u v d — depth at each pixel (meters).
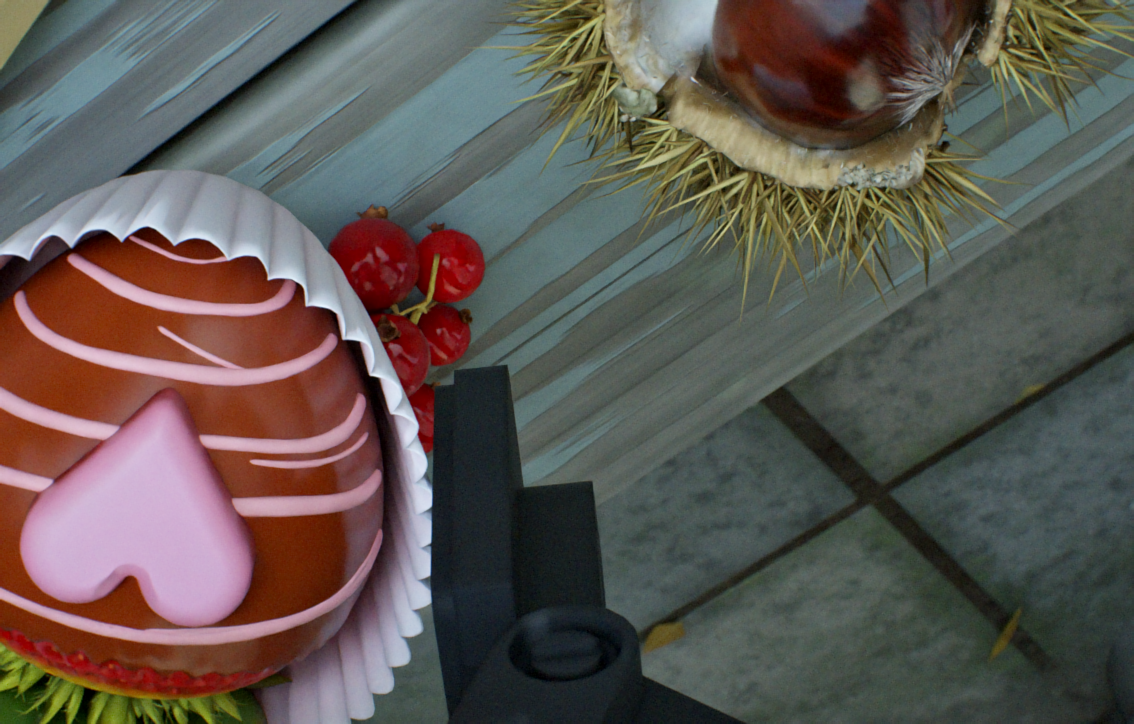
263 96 0.305
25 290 0.234
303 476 0.231
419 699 1.641
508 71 0.309
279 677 0.259
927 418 1.574
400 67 0.304
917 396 1.555
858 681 1.770
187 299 0.227
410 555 0.245
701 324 0.353
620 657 0.212
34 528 0.222
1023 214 0.354
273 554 0.230
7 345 0.230
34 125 0.295
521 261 0.334
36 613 0.229
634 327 0.349
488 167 0.320
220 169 0.308
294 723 0.259
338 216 0.319
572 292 0.341
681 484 1.554
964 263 0.359
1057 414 1.609
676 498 1.562
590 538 0.237
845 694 1.777
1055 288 1.517
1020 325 1.533
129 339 0.226
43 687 0.246
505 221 0.328
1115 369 1.592
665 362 0.356
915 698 1.807
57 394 0.226
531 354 0.348
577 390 0.355
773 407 1.529
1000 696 1.838
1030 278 1.504
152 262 0.229
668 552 1.600
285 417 0.229
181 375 0.225
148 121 0.299
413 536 0.247
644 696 0.216
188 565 0.224
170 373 0.225
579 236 0.334
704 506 1.576
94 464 0.222
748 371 0.363
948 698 1.820
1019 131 0.342
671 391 0.361
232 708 0.251
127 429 0.222
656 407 0.363
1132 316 1.557
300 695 0.261
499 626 0.220
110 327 0.226
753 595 1.660
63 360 0.226
